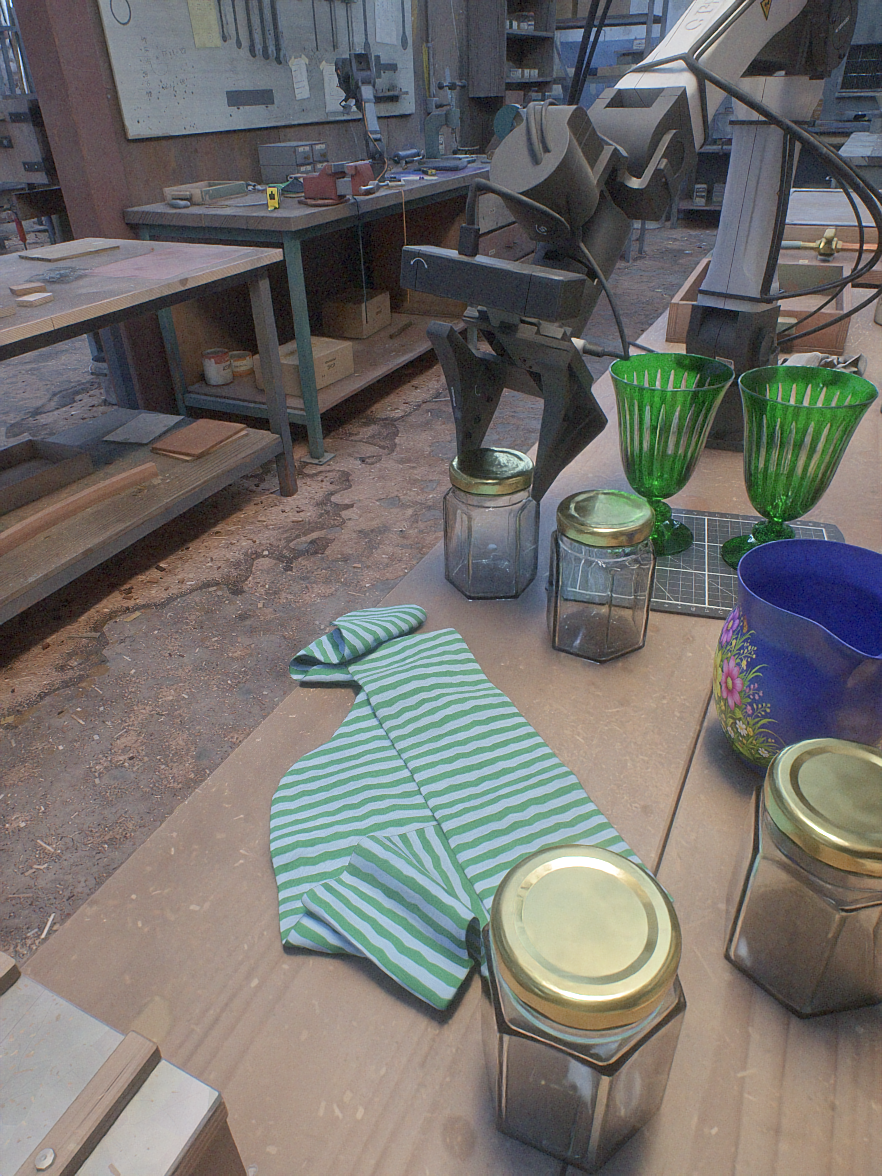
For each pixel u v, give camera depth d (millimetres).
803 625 379
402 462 2961
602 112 570
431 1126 309
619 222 556
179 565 2322
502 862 407
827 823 298
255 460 2500
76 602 2183
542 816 433
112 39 2617
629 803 444
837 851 291
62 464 2266
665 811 438
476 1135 306
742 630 420
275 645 2007
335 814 437
